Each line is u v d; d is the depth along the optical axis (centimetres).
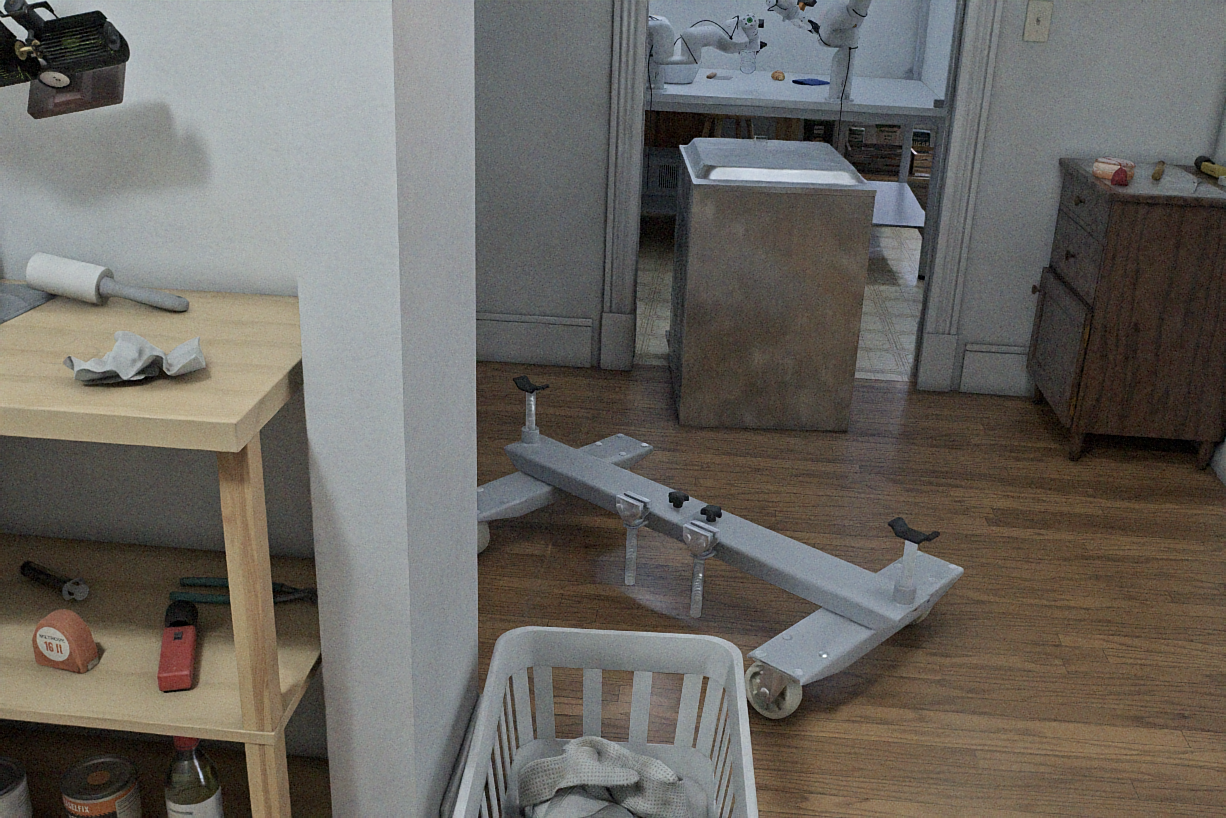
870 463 351.0
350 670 158.9
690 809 199.7
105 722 149.5
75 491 188.6
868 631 237.0
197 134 165.8
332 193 135.3
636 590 278.6
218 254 172.0
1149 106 371.6
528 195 399.9
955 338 401.9
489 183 399.6
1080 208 357.3
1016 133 378.3
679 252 391.5
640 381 407.6
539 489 291.3
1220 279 332.1
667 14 621.5
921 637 264.1
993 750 227.6
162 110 165.0
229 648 164.6
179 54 162.0
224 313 164.3
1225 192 333.4
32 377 139.3
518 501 285.6
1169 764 225.2
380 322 140.5
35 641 157.5
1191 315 336.6
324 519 150.8
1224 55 364.1
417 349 149.2
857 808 211.1
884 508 323.5
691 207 349.7
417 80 140.0
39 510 190.6
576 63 382.8
